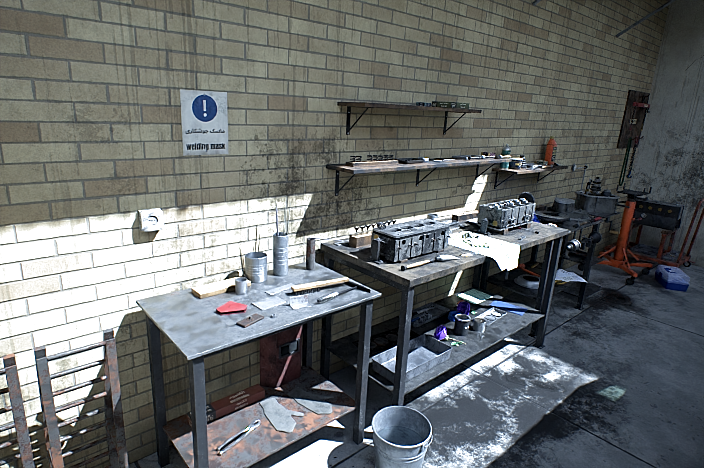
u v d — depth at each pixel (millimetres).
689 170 5145
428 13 2564
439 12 2622
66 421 1639
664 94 5219
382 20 2352
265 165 2094
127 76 1626
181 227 1896
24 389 1647
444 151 2967
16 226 1513
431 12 2578
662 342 3360
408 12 2460
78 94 1540
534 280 3542
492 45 3039
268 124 2053
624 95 4810
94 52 1542
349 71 2288
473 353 2569
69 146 1559
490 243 2554
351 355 2484
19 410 1418
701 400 2677
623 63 4587
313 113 2203
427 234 2249
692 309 3989
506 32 3111
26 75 1435
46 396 1461
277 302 1833
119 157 1673
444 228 2335
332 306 1834
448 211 3160
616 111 4768
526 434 2315
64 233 1612
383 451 1914
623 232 4668
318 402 2144
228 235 2053
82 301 1706
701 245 5161
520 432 2327
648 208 5076
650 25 4826
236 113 1938
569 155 4256
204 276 2021
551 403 2576
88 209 1645
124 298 1809
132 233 1769
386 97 2503
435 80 2740
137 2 1592
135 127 1685
